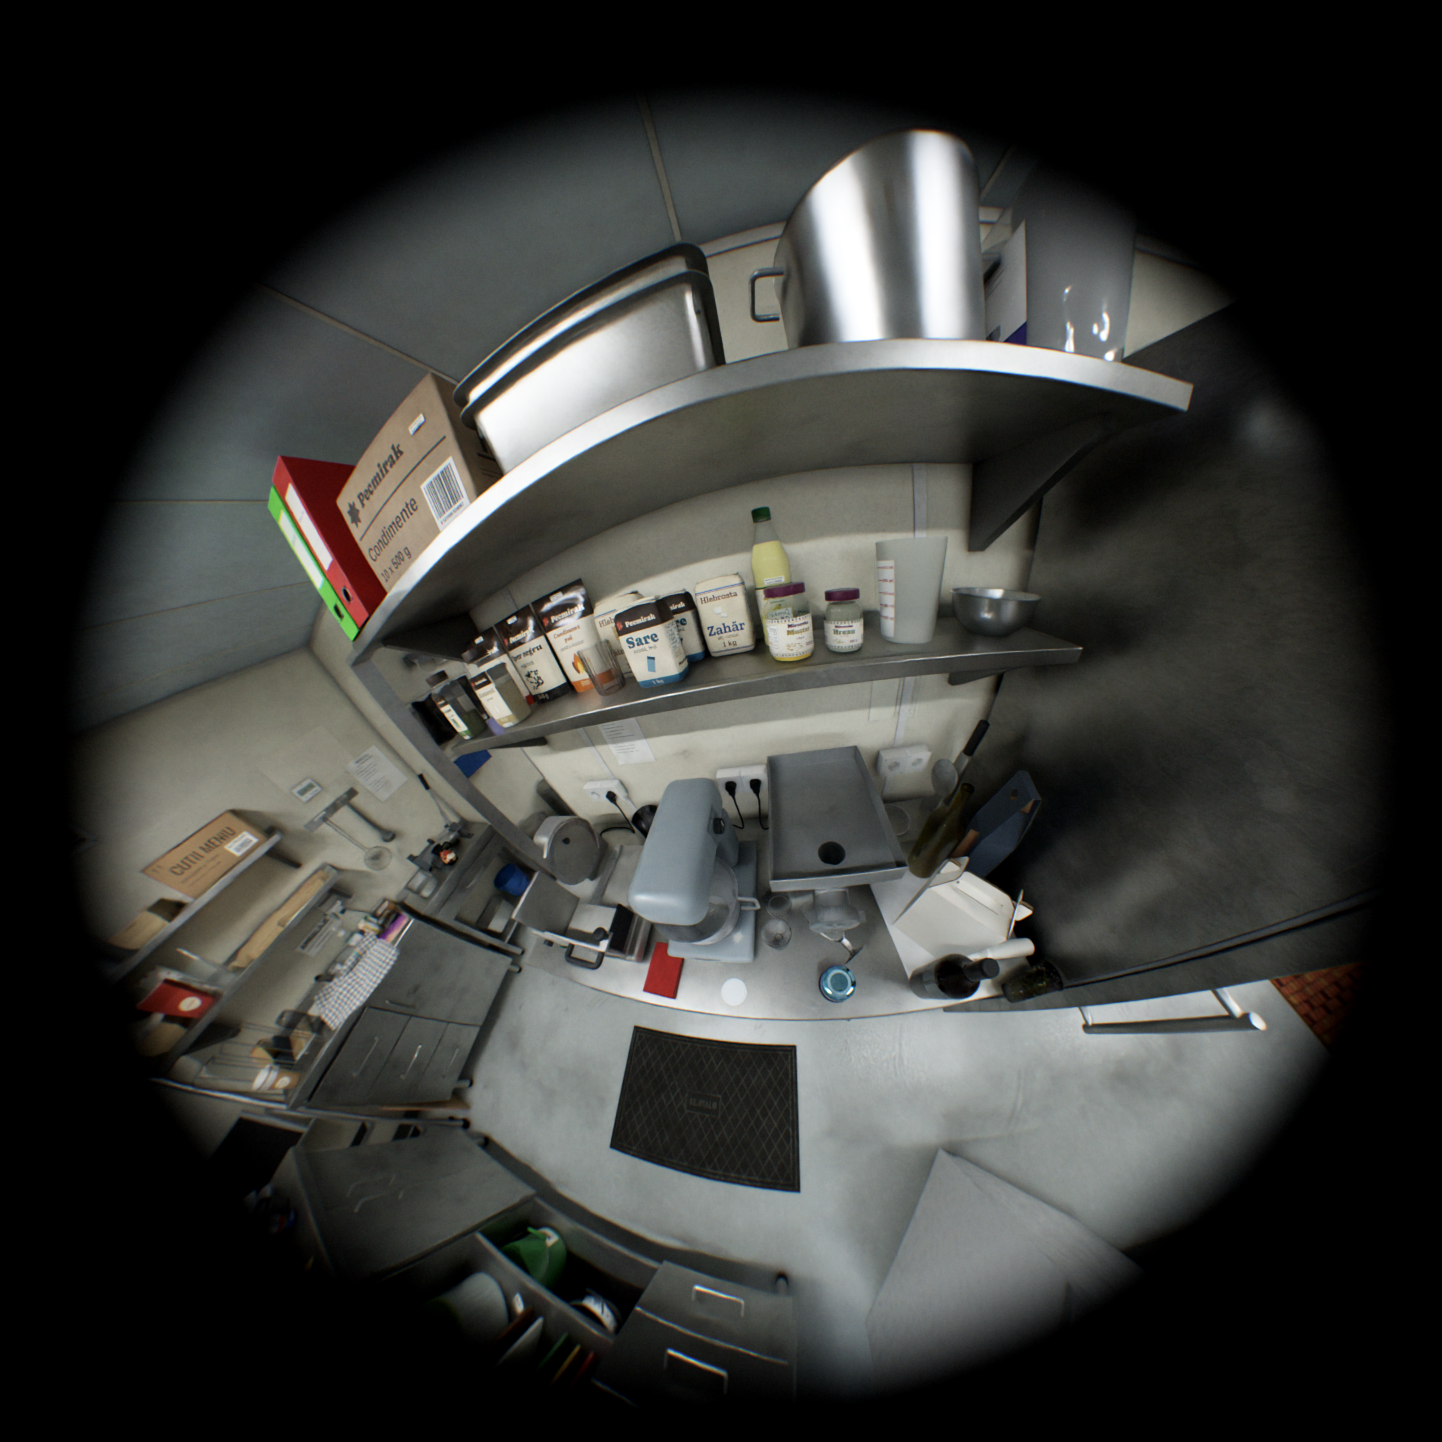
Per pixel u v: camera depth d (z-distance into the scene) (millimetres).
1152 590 149
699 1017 988
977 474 276
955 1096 484
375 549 207
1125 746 227
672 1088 723
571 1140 521
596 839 843
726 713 691
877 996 433
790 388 135
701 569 473
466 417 131
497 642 508
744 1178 420
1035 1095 367
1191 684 127
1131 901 196
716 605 424
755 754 773
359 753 812
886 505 358
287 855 437
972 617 330
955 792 817
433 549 211
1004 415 134
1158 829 172
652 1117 622
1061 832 355
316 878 483
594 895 732
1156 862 169
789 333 142
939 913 386
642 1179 422
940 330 82
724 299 161
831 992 419
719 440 211
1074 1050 407
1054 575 297
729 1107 645
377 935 655
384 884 822
